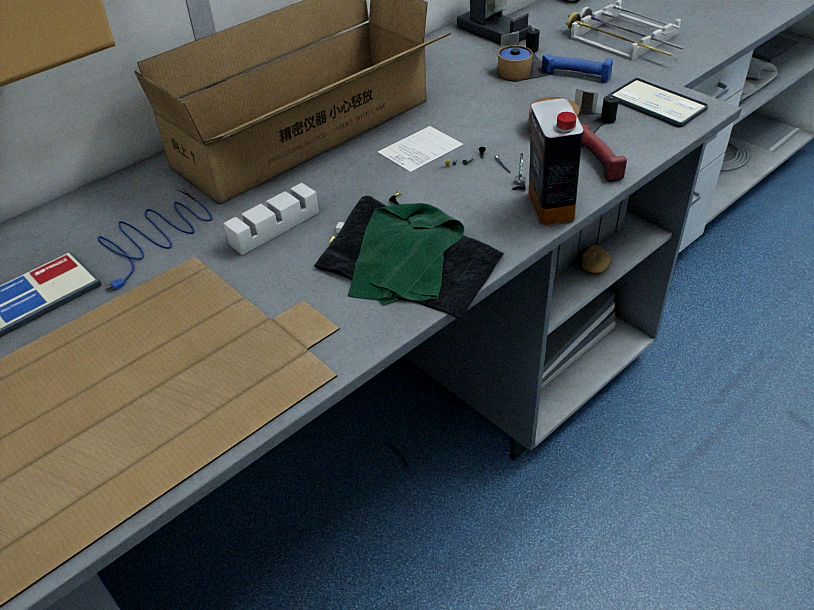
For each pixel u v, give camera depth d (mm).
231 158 1467
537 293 1627
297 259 1371
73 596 1014
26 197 1501
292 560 1875
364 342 1215
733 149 2932
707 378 2248
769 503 1941
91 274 1343
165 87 1509
